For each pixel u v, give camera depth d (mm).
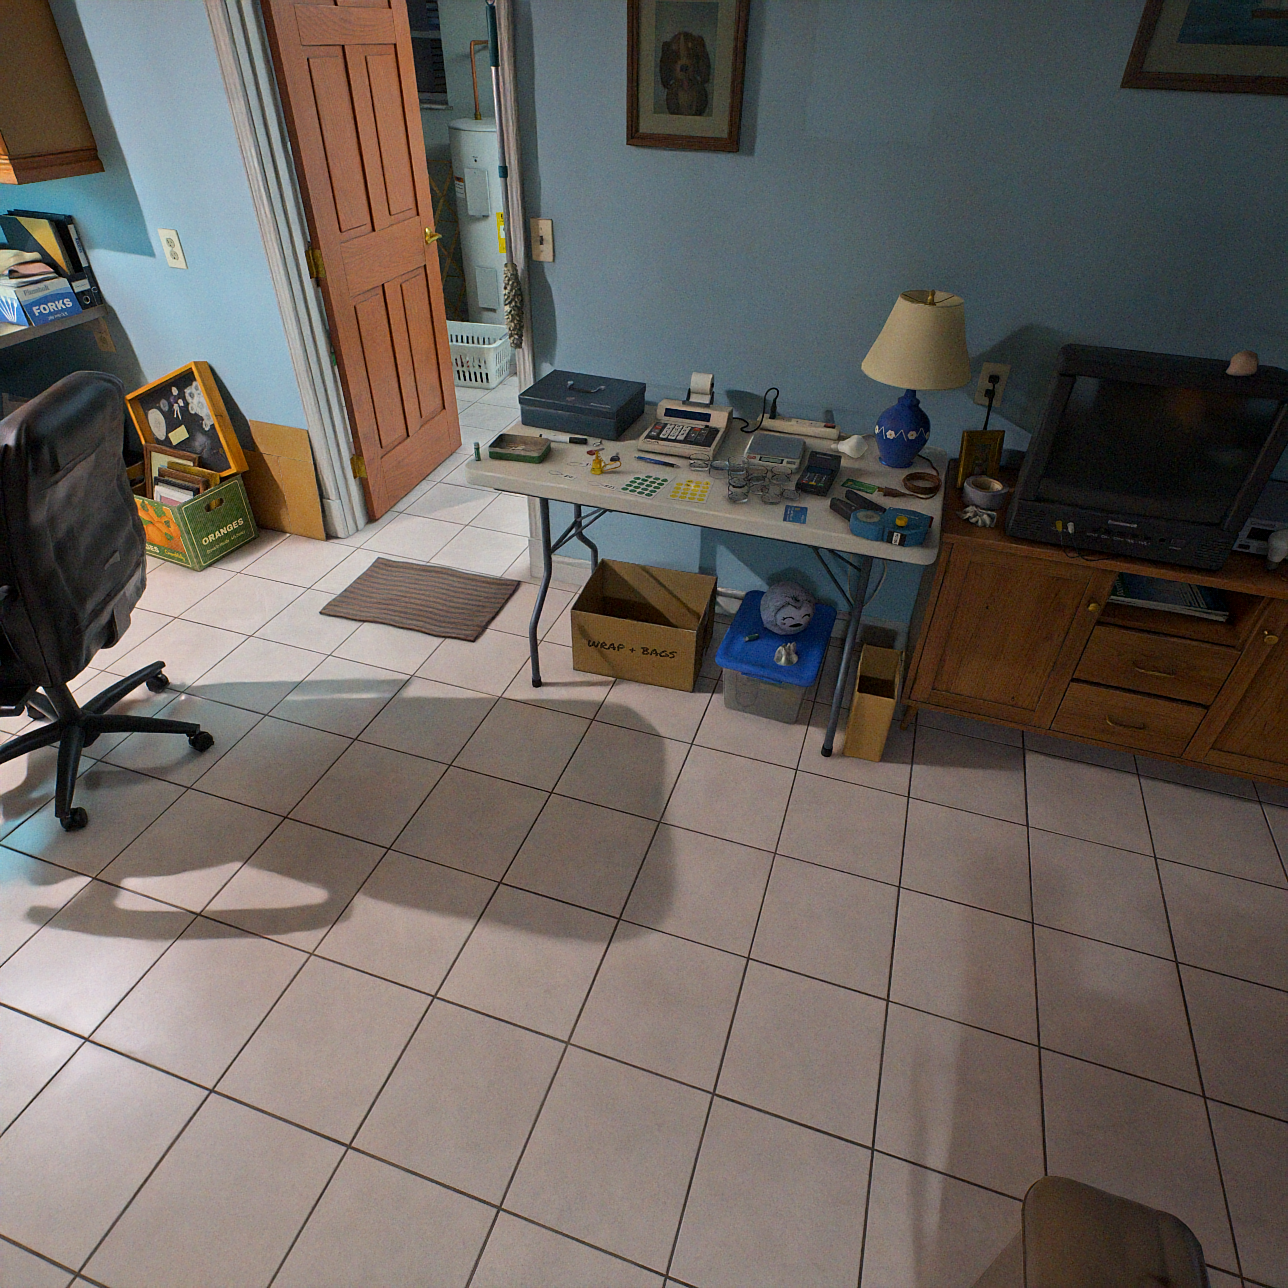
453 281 5419
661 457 2210
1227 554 1826
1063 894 1996
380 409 3261
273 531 3308
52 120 2495
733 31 1924
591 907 1936
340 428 3081
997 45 1802
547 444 2196
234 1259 1373
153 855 2026
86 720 2210
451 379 3772
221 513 3071
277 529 3305
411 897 1947
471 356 4850
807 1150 1527
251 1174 1474
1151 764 2361
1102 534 1886
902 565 2599
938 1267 1387
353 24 2703
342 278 2881
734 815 2172
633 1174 1489
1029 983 1807
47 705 2257
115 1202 1435
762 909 1943
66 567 1778
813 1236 1418
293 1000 1736
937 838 2126
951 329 1931
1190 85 1722
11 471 1557
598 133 2155
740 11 1894
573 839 2096
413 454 3564
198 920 1884
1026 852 2096
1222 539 1810
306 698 2505
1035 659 2141
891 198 2032
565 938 1869
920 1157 1522
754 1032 1704
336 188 2770
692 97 2027
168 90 2457
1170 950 1880
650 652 2513
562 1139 1532
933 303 1967
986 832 2146
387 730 2400
